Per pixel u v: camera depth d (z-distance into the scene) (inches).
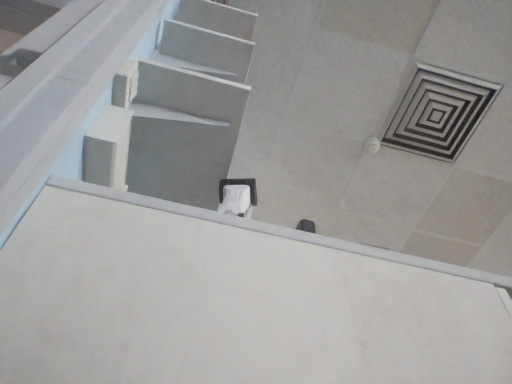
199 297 21.01
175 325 19.50
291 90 105.29
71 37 29.69
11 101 22.20
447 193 122.09
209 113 42.04
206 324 19.96
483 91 103.74
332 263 25.29
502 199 122.70
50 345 17.35
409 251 135.95
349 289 24.03
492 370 22.25
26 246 20.68
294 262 24.54
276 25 96.27
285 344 20.23
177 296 20.72
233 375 18.39
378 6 93.22
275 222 130.64
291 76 103.18
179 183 47.18
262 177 120.93
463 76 101.65
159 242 23.06
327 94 105.59
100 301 19.45
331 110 108.09
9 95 22.56
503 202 123.32
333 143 113.69
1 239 20.22
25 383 16.03
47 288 19.26
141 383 17.13
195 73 40.07
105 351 17.75
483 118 107.90
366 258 26.41
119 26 34.65
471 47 97.70
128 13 37.34
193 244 23.58
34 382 16.14
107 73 30.66
